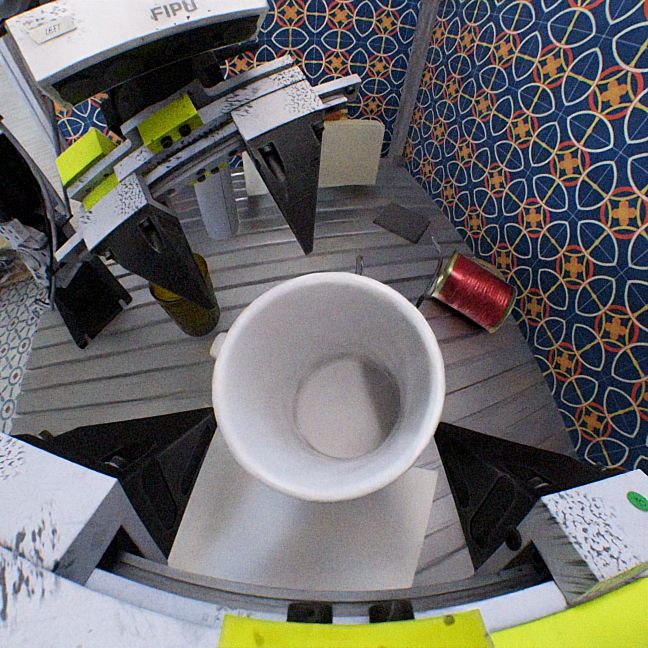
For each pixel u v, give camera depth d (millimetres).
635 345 217
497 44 276
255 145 111
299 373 177
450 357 387
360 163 468
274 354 138
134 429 67
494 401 353
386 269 467
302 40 395
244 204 541
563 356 334
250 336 117
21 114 710
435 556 242
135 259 117
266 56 409
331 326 144
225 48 119
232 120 113
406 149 649
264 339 125
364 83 505
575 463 56
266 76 106
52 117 160
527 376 377
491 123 361
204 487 258
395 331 116
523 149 321
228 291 420
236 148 123
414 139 600
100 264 423
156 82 80
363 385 205
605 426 259
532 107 275
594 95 188
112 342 355
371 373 207
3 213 188
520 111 297
